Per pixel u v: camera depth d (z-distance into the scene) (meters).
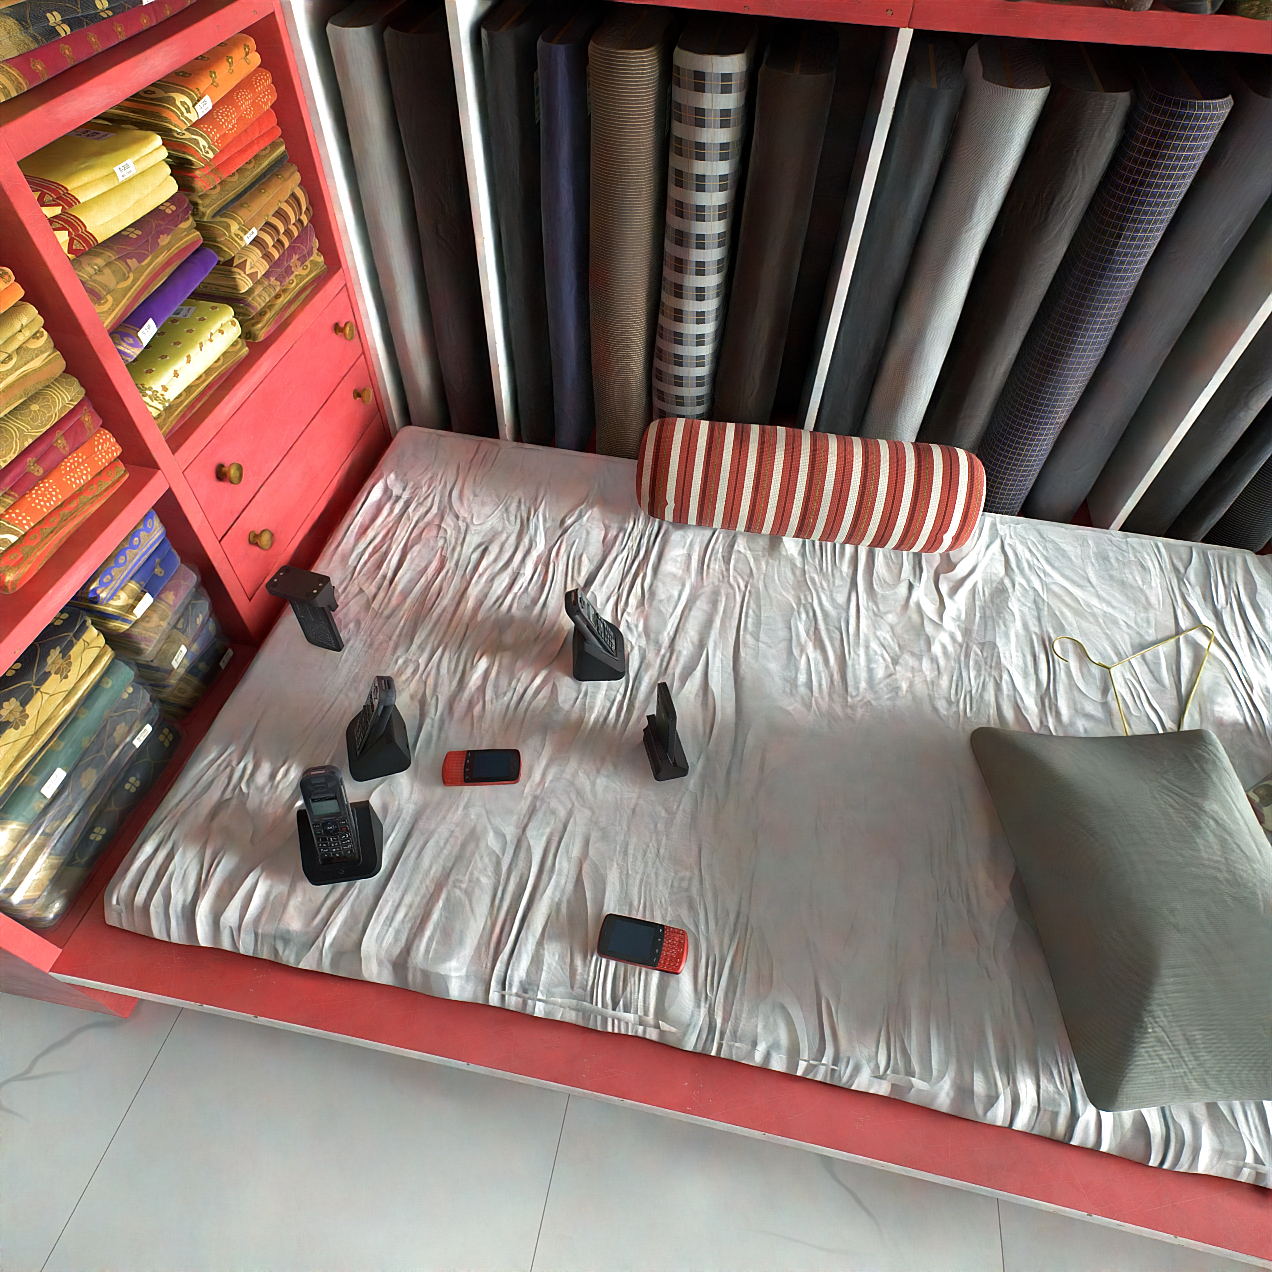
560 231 1.374
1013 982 1.019
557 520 1.528
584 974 1.008
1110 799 1.053
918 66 1.191
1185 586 1.472
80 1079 1.185
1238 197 1.163
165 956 1.073
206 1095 1.176
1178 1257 1.098
